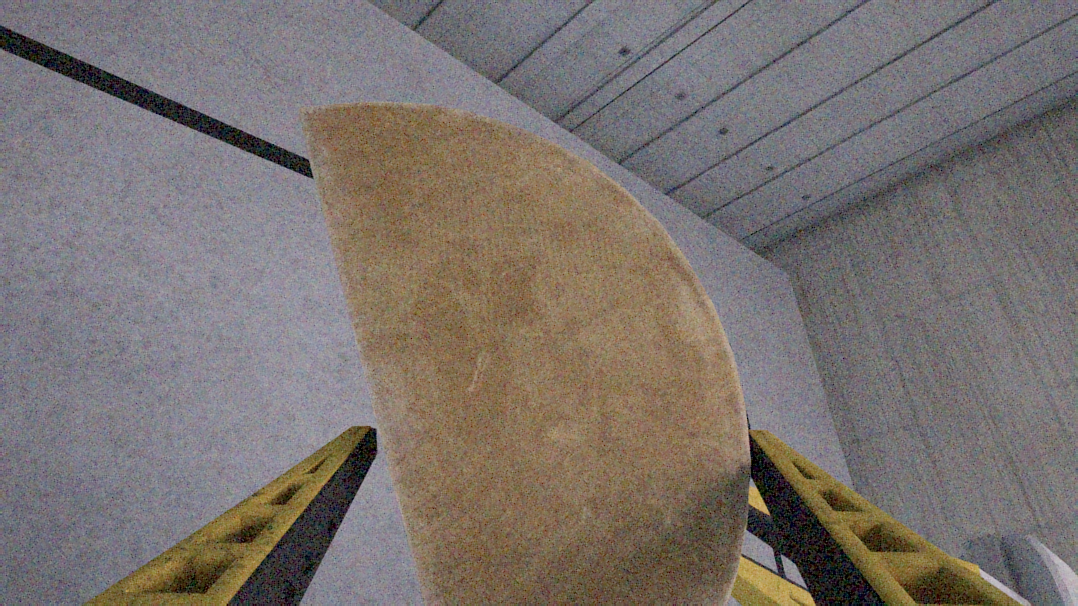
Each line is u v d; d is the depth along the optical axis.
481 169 0.143
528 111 0.842
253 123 0.529
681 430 0.122
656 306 0.132
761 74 1.051
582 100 1.070
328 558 0.432
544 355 0.124
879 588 0.079
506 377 0.122
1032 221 1.185
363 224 0.134
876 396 1.286
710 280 1.028
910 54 1.047
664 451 0.120
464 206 0.138
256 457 0.425
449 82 0.744
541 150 0.147
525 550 0.110
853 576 0.083
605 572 0.110
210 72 0.519
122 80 0.464
